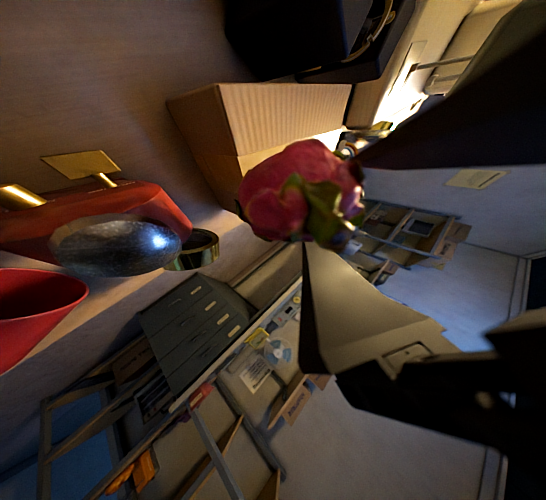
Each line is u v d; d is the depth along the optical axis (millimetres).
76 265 65
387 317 56
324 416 1083
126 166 134
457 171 1373
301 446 1010
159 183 159
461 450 908
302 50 119
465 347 1213
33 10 75
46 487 819
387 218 2212
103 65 96
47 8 77
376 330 50
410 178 1633
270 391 1217
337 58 117
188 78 126
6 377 818
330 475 920
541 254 1496
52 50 83
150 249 80
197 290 1221
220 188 184
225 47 129
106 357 1277
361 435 1002
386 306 60
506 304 1363
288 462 975
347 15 94
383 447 958
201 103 100
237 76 148
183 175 171
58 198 90
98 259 67
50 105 93
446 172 1422
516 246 1572
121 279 199
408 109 571
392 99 274
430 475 870
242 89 94
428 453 919
